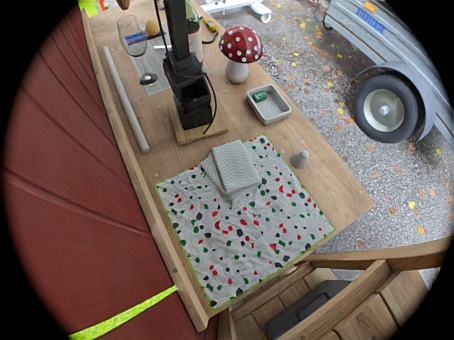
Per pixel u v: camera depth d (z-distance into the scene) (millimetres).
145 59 766
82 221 201
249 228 521
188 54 457
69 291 131
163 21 885
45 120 209
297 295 668
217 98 693
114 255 234
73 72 397
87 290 153
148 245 382
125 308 194
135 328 189
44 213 147
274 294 684
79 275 154
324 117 1695
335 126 1662
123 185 416
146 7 944
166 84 712
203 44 814
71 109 307
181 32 396
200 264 482
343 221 537
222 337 471
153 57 772
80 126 319
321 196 564
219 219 527
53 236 146
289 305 655
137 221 391
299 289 677
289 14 2371
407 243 1286
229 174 560
